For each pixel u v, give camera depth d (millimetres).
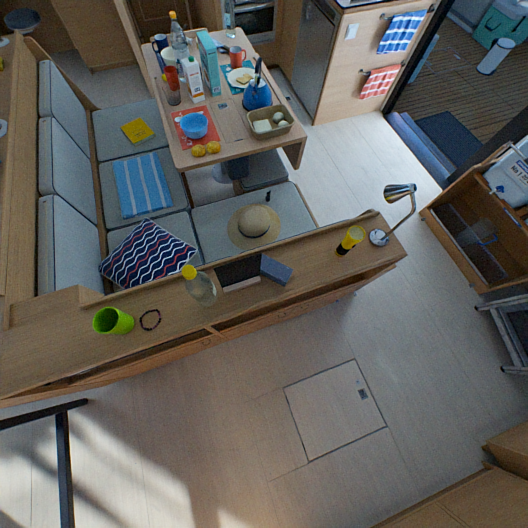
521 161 1366
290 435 1393
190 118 1274
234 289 770
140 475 1315
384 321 1654
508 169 1433
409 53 2044
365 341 1601
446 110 2517
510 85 2697
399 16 1694
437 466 1342
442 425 1418
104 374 987
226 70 1516
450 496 1206
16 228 926
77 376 973
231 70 1516
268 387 1489
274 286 801
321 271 823
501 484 1167
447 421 1426
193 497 1281
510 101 2583
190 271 541
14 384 680
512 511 1025
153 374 1512
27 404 1442
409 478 1320
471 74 2765
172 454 1353
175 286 798
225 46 1584
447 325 1647
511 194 1456
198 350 1421
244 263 640
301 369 1530
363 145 2308
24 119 1187
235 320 1066
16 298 831
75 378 970
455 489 1235
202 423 1412
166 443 1373
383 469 1334
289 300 1104
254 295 788
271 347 1581
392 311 1681
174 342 1027
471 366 1546
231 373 1518
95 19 2327
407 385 1500
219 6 2105
